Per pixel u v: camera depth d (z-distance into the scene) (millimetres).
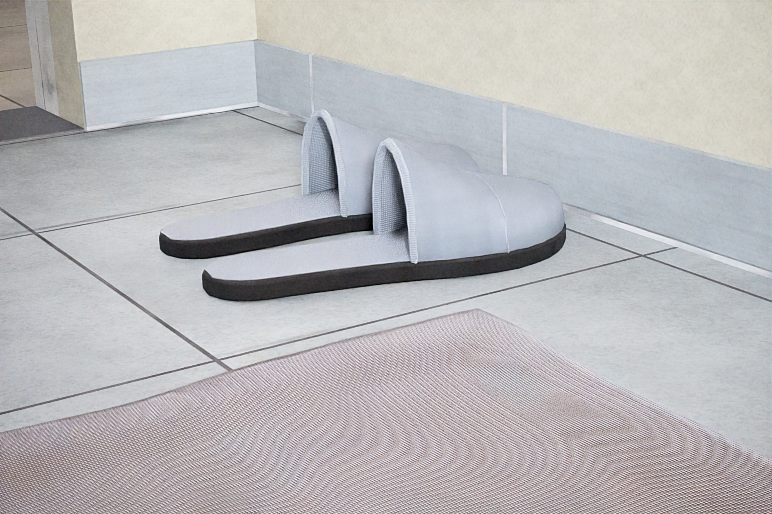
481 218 927
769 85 889
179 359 808
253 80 1497
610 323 840
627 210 1018
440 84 1210
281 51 1436
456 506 614
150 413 710
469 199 929
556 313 860
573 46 1047
